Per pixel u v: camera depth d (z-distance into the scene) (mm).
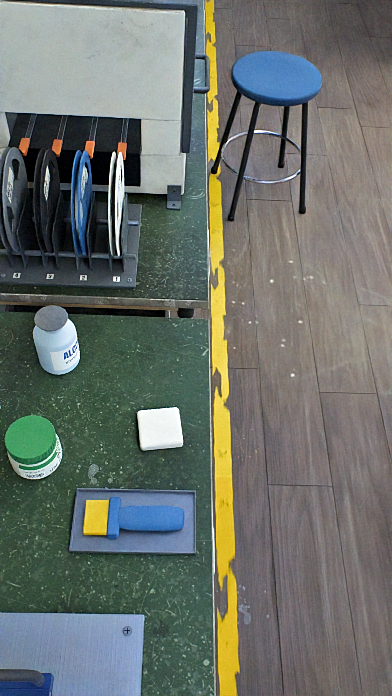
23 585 793
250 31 3250
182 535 842
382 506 1685
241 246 2268
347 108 2860
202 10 1767
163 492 875
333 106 2863
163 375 1001
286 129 2378
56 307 935
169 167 1193
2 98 1076
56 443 873
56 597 786
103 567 812
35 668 722
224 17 3328
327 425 1829
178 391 984
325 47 3192
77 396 968
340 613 1510
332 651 1458
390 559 1598
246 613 1498
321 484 1714
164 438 914
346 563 1585
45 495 867
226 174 2516
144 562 819
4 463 893
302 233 2328
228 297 2113
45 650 735
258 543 1604
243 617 1492
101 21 970
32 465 849
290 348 1995
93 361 1010
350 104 2881
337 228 2356
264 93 1982
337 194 2479
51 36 989
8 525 839
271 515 1652
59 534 835
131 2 950
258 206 2408
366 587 1552
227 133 2335
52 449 850
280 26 3302
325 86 2964
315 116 2805
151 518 826
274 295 2130
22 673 646
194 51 1012
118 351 1025
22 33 985
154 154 1170
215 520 1635
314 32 3283
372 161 2625
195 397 979
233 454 1755
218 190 2451
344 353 1995
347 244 2306
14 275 1102
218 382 1900
